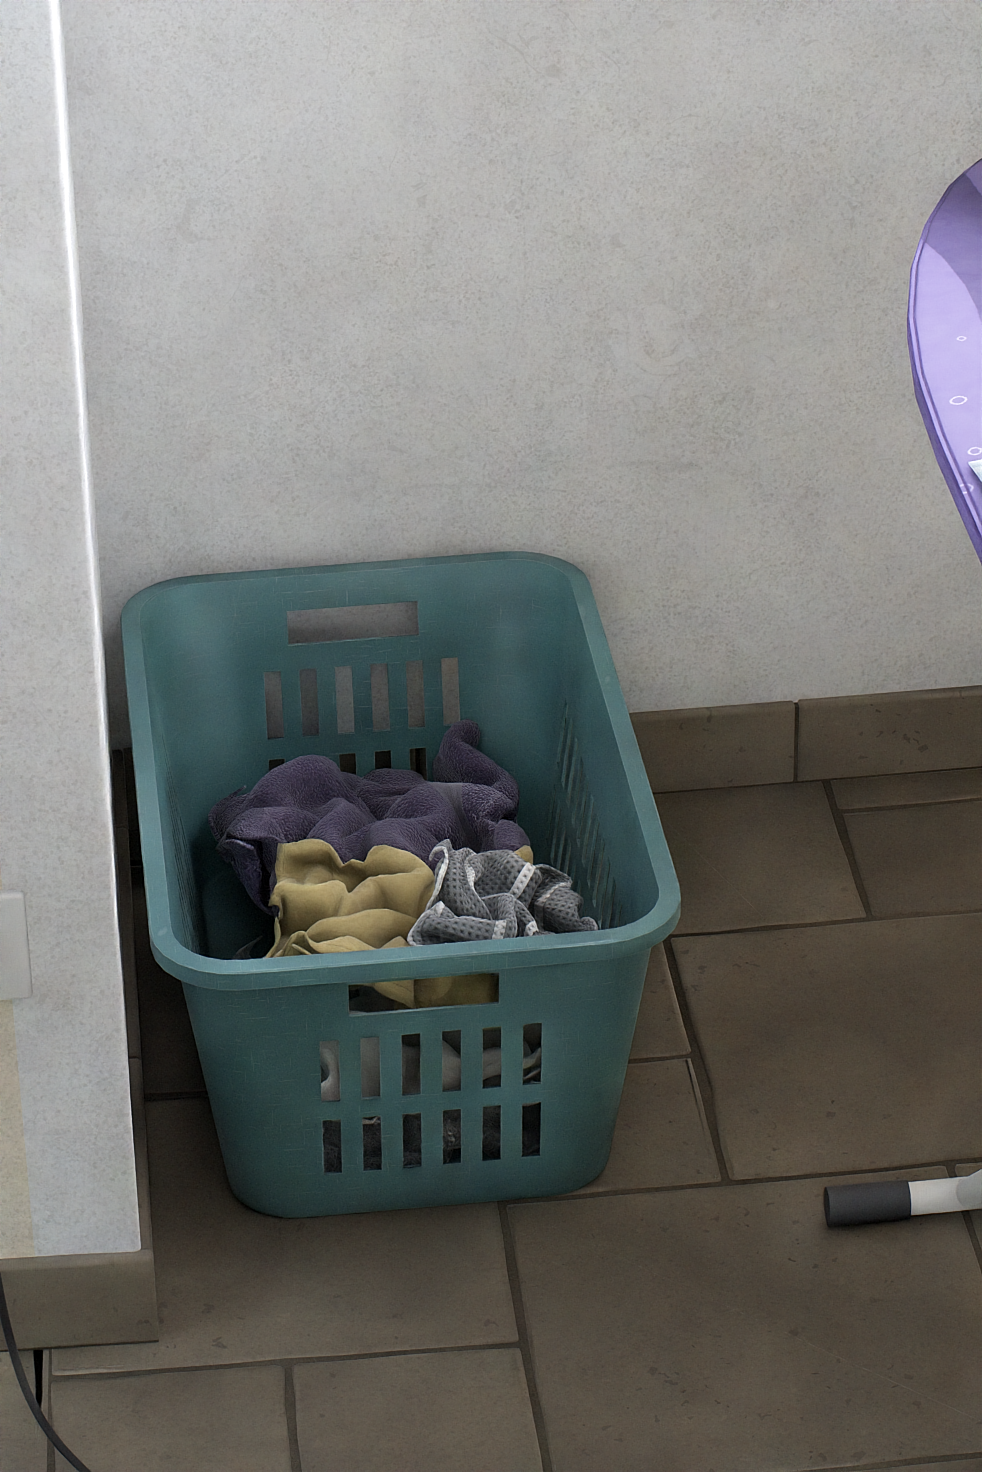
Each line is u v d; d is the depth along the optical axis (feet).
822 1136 10.516
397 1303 10.008
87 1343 9.899
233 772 11.690
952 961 11.186
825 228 11.350
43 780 9.274
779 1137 10.524
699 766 11.997
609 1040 10.107
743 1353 9.757
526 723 11.662
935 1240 10.098
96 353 11.395
